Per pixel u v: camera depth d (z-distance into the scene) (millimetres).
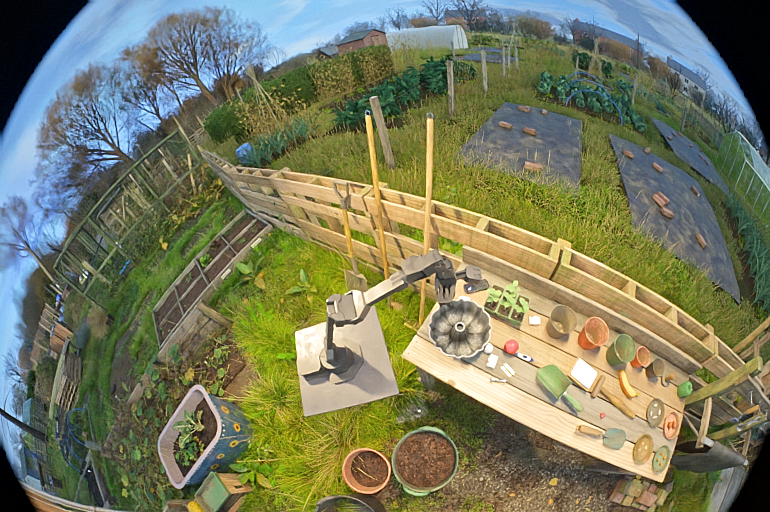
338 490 1380
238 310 2500
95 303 3299
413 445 1310
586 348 841
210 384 2072
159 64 9747
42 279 6598
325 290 2357
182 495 1255
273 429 1715
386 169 3179
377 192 1327
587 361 831
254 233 3051
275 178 1942
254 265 2856
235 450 1512
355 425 1656
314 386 1040
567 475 1082
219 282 2711
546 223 2163
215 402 1536
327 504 1189
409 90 4442
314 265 2519
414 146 3586
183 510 1085
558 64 6812
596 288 858
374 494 1358
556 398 800
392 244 1711
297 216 2381
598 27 18898
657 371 639
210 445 1249
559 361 876
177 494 1360
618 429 610
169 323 2587
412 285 2031
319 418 1637
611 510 757
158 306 2821
